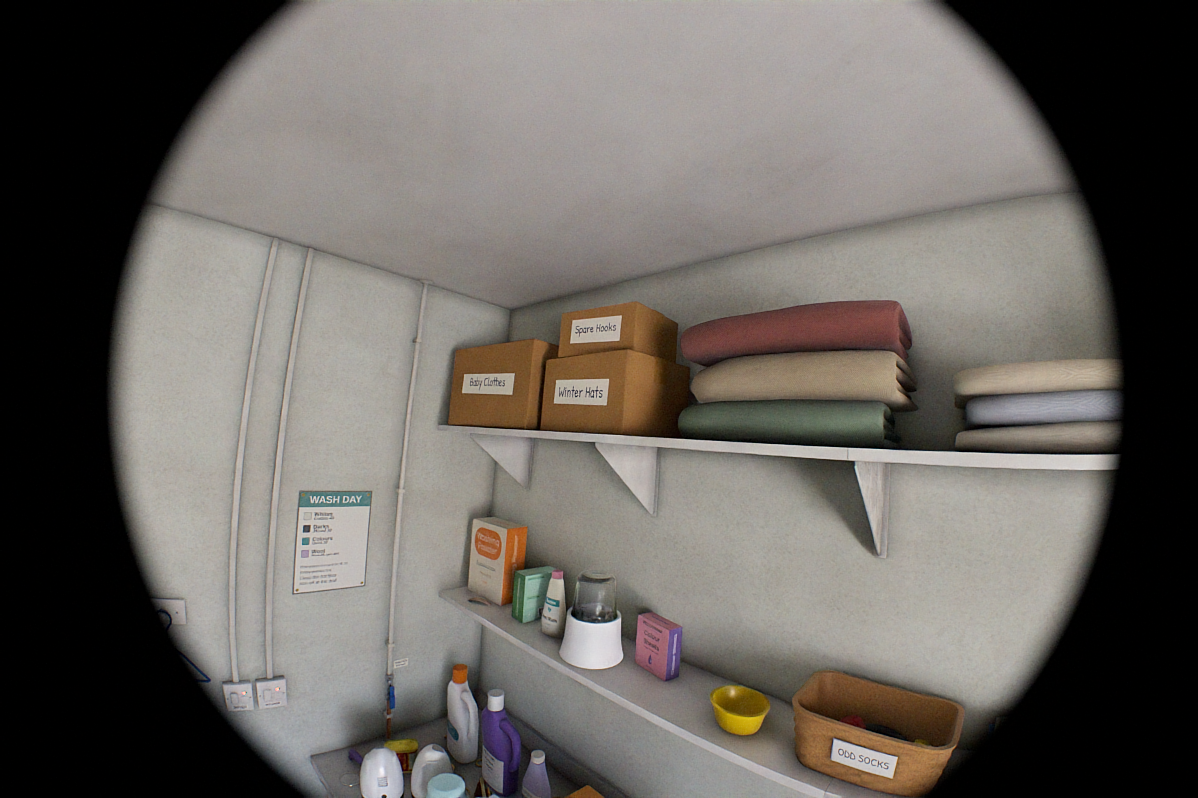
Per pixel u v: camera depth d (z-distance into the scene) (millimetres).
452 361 1591
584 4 470
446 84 606
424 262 1322
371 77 586
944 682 704
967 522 730
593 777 1177
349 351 1326
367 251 1251
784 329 729
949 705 659
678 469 1157
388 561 1394
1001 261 738
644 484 1161
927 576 759
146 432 919
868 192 794
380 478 1388
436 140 740
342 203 968
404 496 1445
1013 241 725
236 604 1056
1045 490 653
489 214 1005
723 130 676
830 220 914
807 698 744
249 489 1107
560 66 569
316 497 1239
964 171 683
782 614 929
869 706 748
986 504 714
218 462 1053
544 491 1499
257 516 1118
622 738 1151
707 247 1099
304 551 1204
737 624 992
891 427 776
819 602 882
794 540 937
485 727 1211
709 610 1044
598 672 987
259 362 1137
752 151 720
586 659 1008
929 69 493
